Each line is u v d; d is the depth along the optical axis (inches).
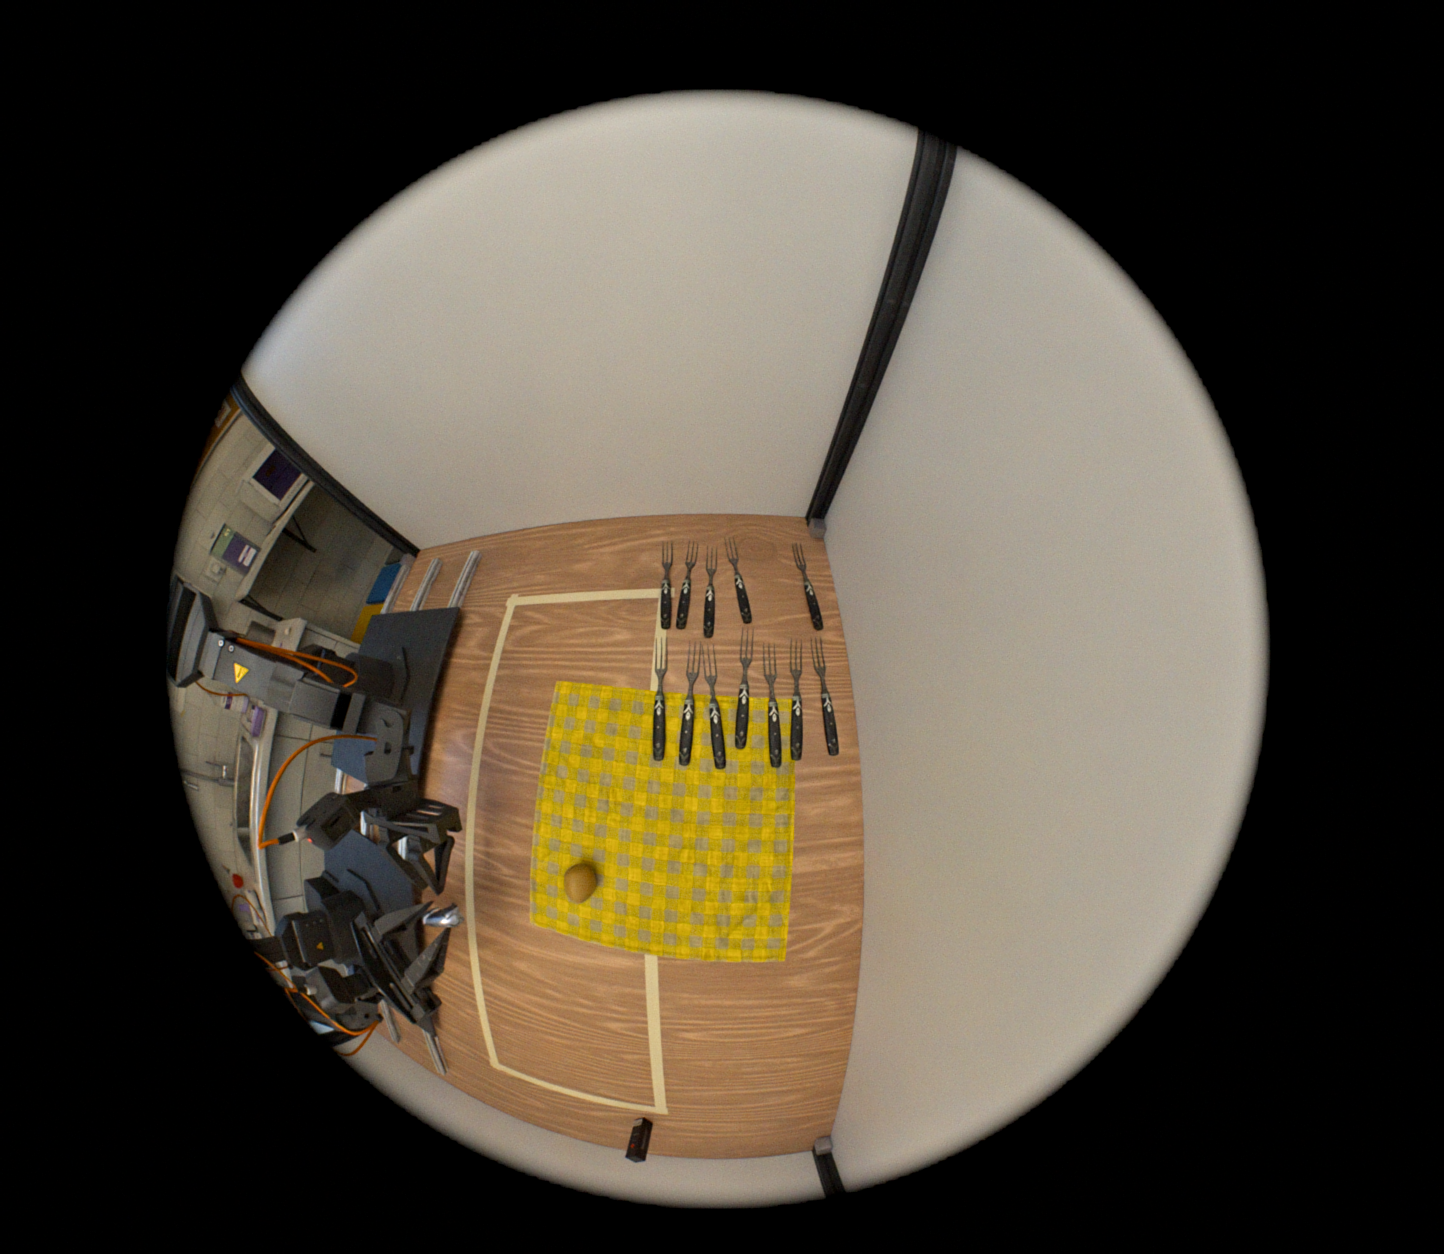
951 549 7.32
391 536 16.32
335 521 25.70
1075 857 2.62
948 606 7.69
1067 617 3.68
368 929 4.22
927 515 8.27
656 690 15.04
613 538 19.15
